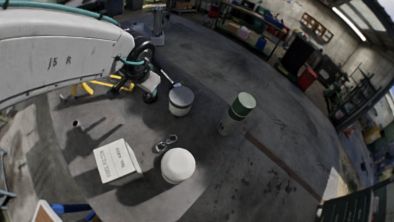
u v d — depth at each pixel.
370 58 1.227
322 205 0.978
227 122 0.457
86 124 0.421
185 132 0.503
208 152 0.475
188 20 3.467
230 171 1.259
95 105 0.477
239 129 0.561
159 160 0.422
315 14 2.667
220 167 0.450
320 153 1.629
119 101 0.516
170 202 0.350
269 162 1.390
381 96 0.805
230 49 2.778
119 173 0.261
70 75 0.096
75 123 0.382
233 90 1.964
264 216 0.998
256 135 1.580
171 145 0.462
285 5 3.291
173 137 0.481
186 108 0.502
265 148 1.493
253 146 1.480
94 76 0.137
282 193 1.171
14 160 0.502
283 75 2.751
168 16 2.025
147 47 0.200
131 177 0.313
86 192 0.289
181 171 0.290
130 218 0.289
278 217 0.990
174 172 0.286
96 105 0.479
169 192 0.368
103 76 0.156
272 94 2.161
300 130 1.820
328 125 2.170
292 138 1.680
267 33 4.160
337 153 1.730
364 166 1.518
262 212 1.026
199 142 0.491
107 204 0.292
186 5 3.714
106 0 1.702
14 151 0.556
